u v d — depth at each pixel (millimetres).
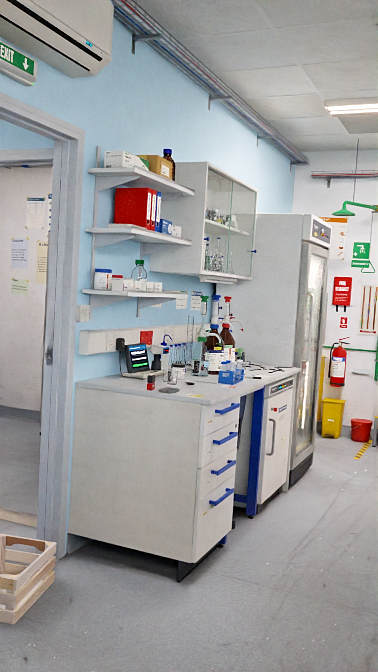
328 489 4688
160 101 3822
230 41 3826
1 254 6437
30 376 6353
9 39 2562
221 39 3804
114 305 3533
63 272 3130
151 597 2890
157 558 3310
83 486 3246
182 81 4070
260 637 2609
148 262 3857
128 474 3136
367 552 3559
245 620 2737
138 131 3612
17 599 2600
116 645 2487
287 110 5175
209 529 3149
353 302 6479
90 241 3260
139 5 3413
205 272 3806
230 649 2508
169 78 3903
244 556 3402
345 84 4464
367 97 4721
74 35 2637
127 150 3520
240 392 3313
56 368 3158
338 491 4654
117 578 3056
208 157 4555
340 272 6520
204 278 3971
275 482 4276
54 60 2773
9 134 3602
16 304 6387
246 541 3610
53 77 2873
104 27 2825
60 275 3126
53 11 2493
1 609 2603
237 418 3398
